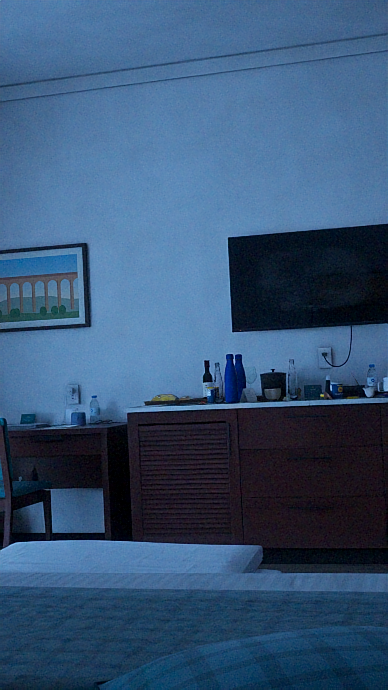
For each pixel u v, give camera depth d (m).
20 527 5.545
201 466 4.712
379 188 5.073
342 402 4.526
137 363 5.392
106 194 5.472
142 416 4.795
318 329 5.134
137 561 2.143
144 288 5.395
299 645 0.821
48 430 4.896
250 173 5.258
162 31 4.838
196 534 4.711
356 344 5.079
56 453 4.908
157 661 0.895
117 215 5.451
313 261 5.077
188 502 4.722
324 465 4.552
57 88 5.547
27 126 5.614
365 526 4.493
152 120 5.414
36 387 5.547
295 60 5.197
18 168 5.620
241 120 5.280
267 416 4.630
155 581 1.600
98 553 2.231
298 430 4.589
